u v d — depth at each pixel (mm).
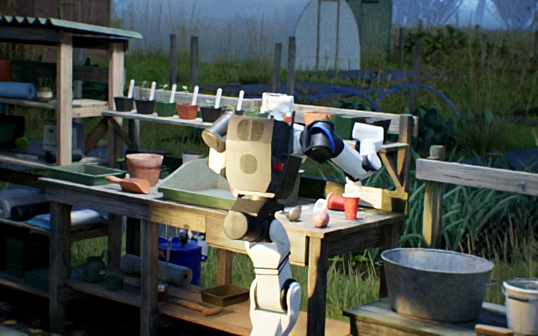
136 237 6547
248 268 7537
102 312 6622
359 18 31712
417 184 8272
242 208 4524
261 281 4770
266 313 4805
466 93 21615
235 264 7480
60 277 6150
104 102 6569
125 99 6333
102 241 7951
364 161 4648
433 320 4803
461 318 4782
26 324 6338
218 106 5978
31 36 6308
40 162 6504
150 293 5687
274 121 4455
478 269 4975
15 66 7174
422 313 4807
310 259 5004
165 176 6148
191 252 6572
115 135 6563
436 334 4648
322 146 4476
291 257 5041
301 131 4578
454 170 5138
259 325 4785
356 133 4912
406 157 5346
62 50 6197
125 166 6329
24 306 6698
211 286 7017
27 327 6282
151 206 5580
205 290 5920
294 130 4548
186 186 5707
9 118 6975
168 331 6287
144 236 5663
